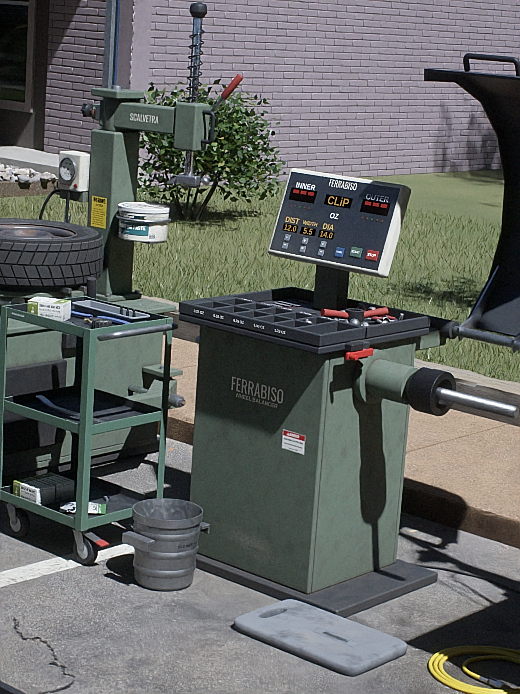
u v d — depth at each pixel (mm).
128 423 5125
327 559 4937
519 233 5277
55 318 5141
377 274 5015
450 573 5275
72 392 5491
